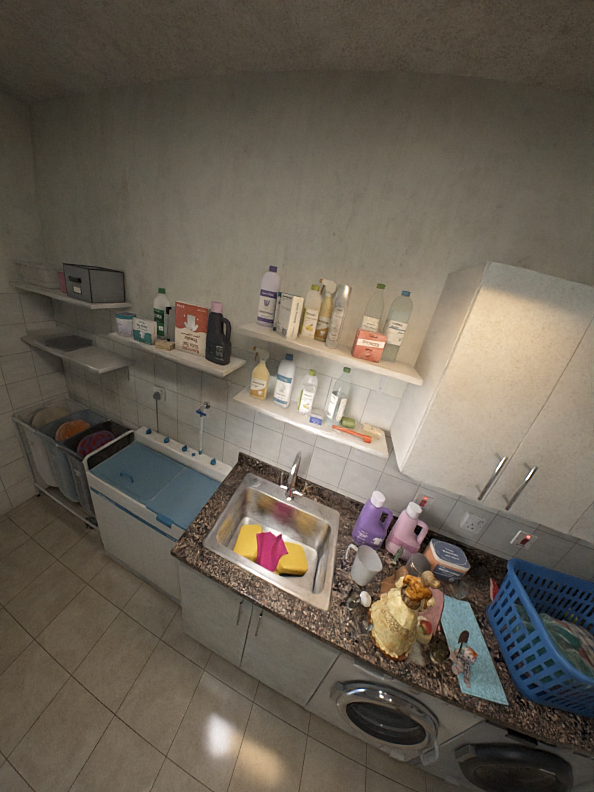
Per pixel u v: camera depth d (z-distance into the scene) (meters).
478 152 0.728
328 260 0.995
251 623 1.002
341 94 0.800
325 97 0.818
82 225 1.376
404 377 0.815
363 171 0.856
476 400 0.682
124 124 1.095
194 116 0.984
